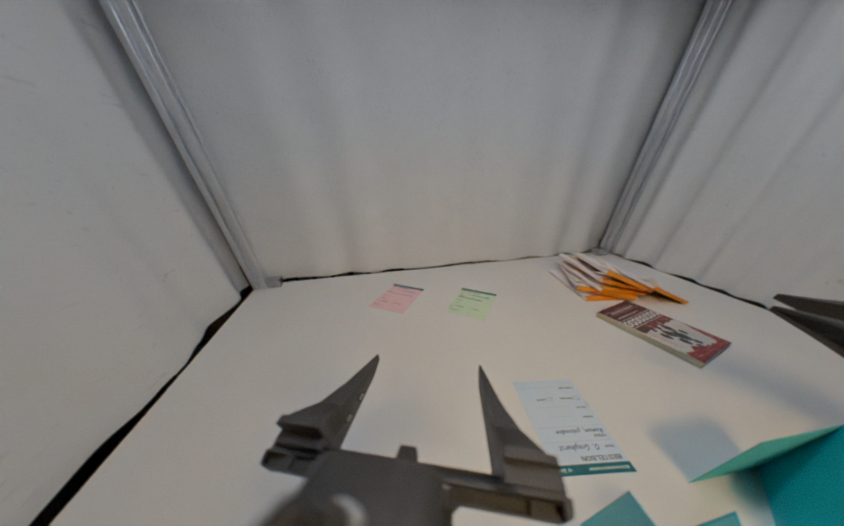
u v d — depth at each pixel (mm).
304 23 516
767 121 601
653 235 900
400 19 540
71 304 325
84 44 395
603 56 663
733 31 640
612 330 568
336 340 545
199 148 550
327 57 549
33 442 283
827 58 519
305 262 822
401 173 721
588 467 314
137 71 464
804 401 398
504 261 970
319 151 659
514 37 605
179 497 290
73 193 353
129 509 280
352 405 182
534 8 578
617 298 688
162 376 437
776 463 292
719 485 296
